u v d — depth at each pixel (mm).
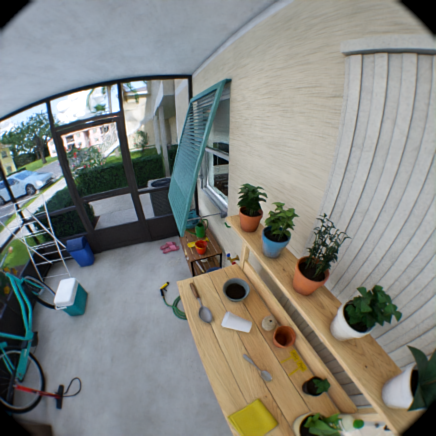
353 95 296
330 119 437
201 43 824
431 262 190
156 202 3032
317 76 405
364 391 178
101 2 238
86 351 1089
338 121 412
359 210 397
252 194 668
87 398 692
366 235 379
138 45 723
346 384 395
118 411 680
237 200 1306
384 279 322
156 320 1537
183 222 1409
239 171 1167
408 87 153
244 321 735
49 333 1111
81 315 1430
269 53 544
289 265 590
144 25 508
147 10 385
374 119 271
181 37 714
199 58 1112
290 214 517
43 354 878
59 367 841
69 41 405
